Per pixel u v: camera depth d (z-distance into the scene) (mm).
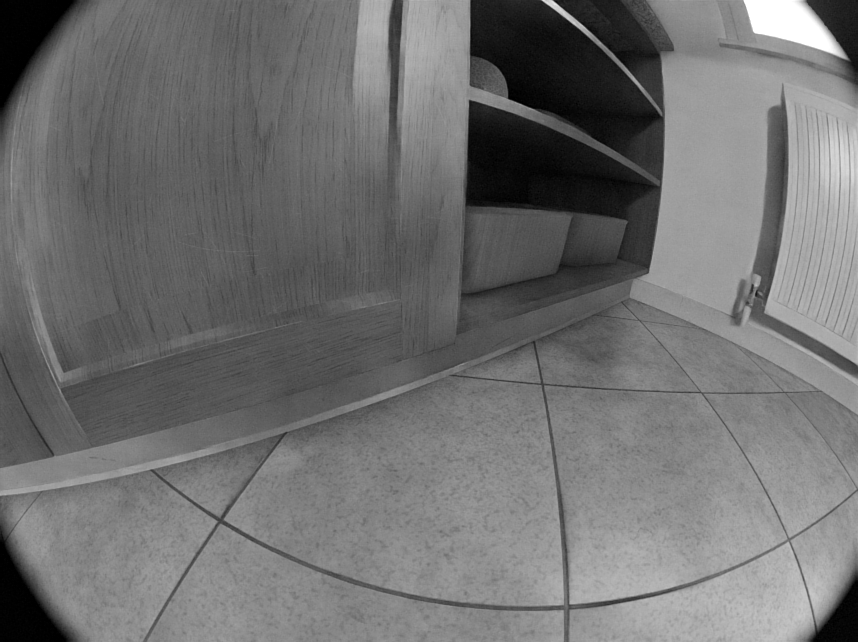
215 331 196
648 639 101
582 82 523
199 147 136
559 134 370
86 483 152
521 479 289
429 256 286
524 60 470
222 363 202
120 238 120
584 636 124
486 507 258
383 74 192
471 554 211
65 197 74
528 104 790
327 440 331
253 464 279
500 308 415
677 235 685
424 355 426
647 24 368
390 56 187
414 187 248
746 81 298
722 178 505
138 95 85
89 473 158
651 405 386
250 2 96
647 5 294
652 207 713
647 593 143
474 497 269
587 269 674
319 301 246
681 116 533
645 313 749
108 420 139
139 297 143
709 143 497
